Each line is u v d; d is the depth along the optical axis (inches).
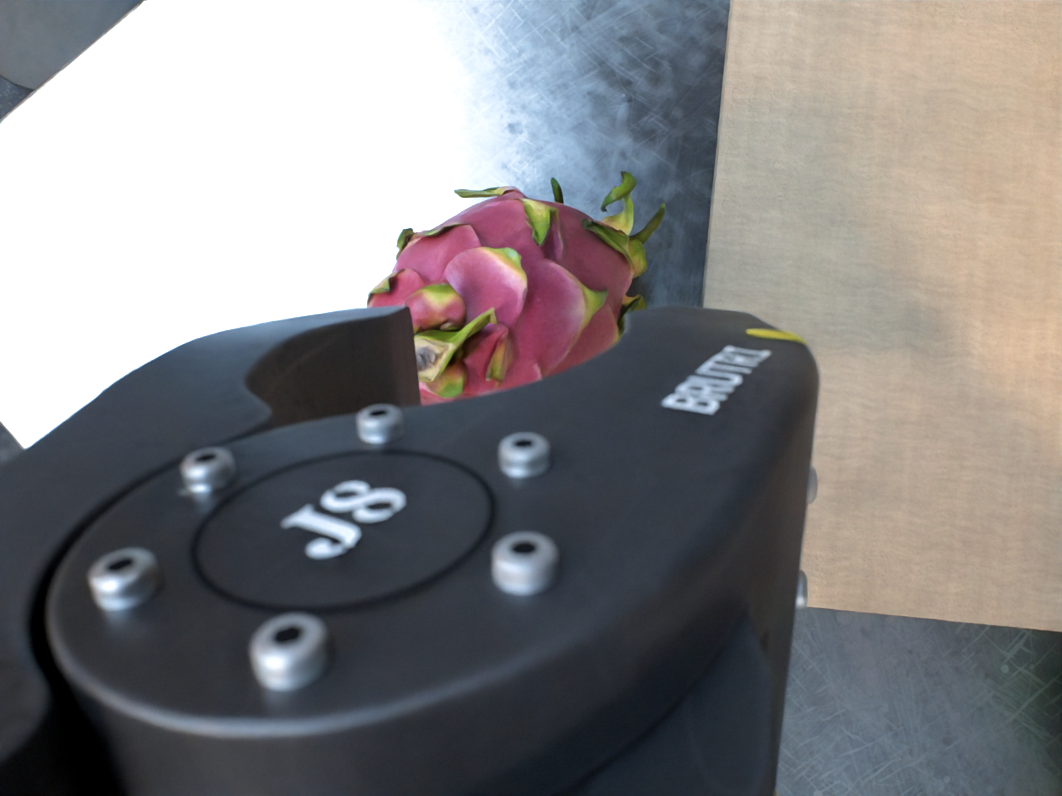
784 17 12.56
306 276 12.32
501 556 2.03
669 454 2.67
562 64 12.62
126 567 2.07
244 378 3.60
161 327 12.21
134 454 2.90
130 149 12.31
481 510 2.40
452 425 2.98
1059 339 12.49
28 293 12.16
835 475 12.25
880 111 12.54
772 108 12.48
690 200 12.53
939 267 12.46
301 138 12.42
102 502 2.59
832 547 12.20
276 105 12.43
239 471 2.73
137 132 12.33
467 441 2.85
